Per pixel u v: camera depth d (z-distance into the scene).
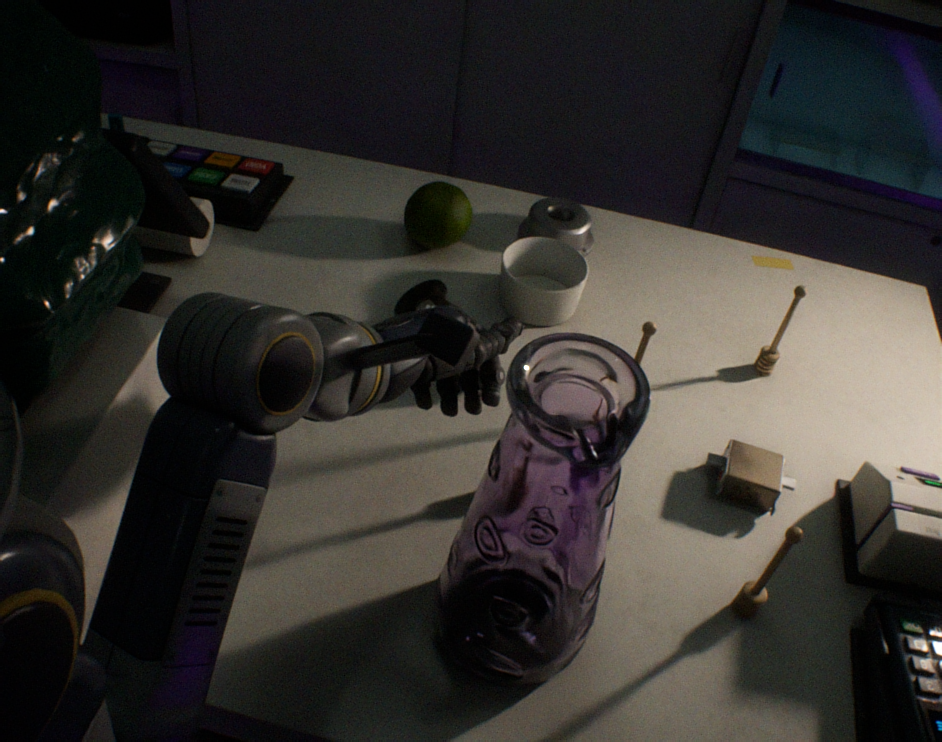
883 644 0.591
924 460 0.767
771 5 1.473
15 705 0.212
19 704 0.214
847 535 0.694
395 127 1.858
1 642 0.187
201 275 0.853
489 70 1.733
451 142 1.861
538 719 0.567
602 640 0.614
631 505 0.703
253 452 0.427
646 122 1.734
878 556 0.639
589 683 0.589
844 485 0.733
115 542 0.421
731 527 0.695
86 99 0.450
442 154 1.881
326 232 0.920
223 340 0.410
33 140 0.415
